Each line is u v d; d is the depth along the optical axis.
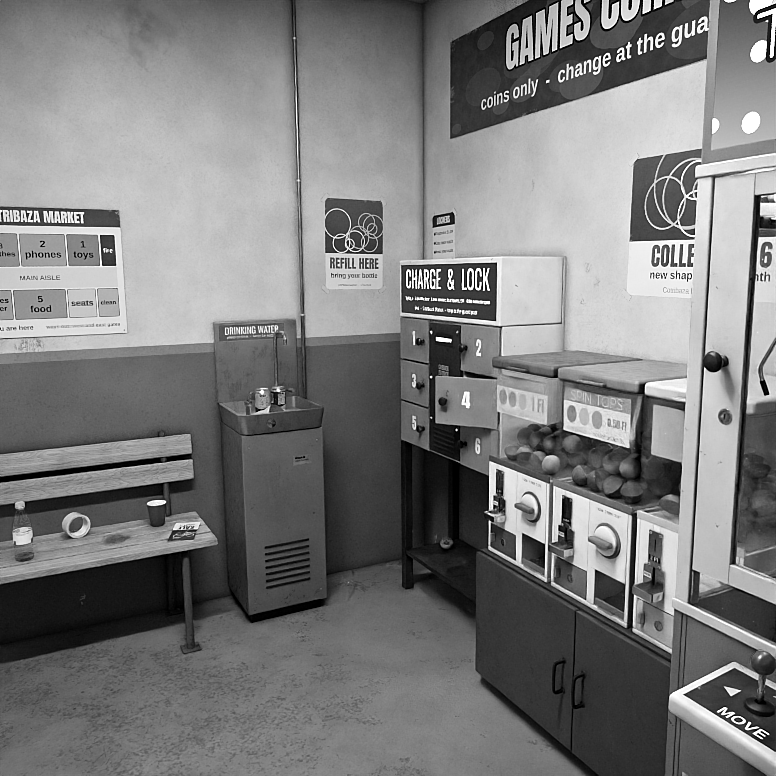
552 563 2.224
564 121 2.635
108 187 2.899
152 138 2.950
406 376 3.240
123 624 3.105
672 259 2.253
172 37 2.934
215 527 3.295
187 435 3.139
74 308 2.896
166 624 3.101
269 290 3.264
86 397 2.965
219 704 2.520
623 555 1.952
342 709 2.485
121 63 2.860
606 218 2.489
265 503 3.030
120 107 2.880
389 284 3.541
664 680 1.806
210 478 3.253
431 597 3.334
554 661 2.190
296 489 3.087
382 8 3.333
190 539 2.836
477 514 3.360
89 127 2.838
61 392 2.919
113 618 3.137
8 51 2.680
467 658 2.805
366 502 3.645
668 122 2.227
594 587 2.067
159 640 2.966
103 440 3.019
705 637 1.241
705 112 1.158
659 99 2.250
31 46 2.711
